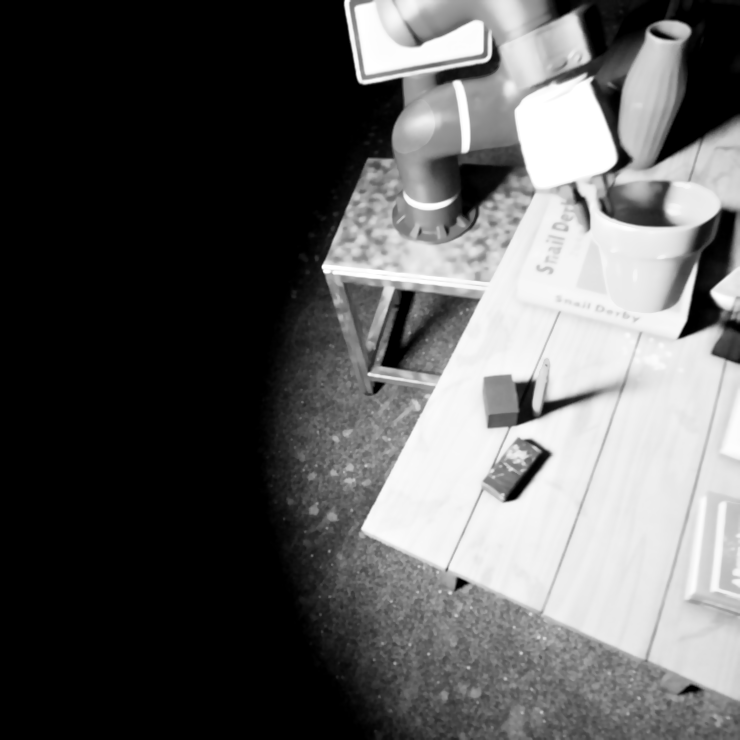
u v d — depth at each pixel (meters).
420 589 1.564
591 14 0.555
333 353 2.031
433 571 1.584
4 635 1.669
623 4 2.970
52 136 3.153
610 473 0.902
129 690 1.535
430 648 1.480
